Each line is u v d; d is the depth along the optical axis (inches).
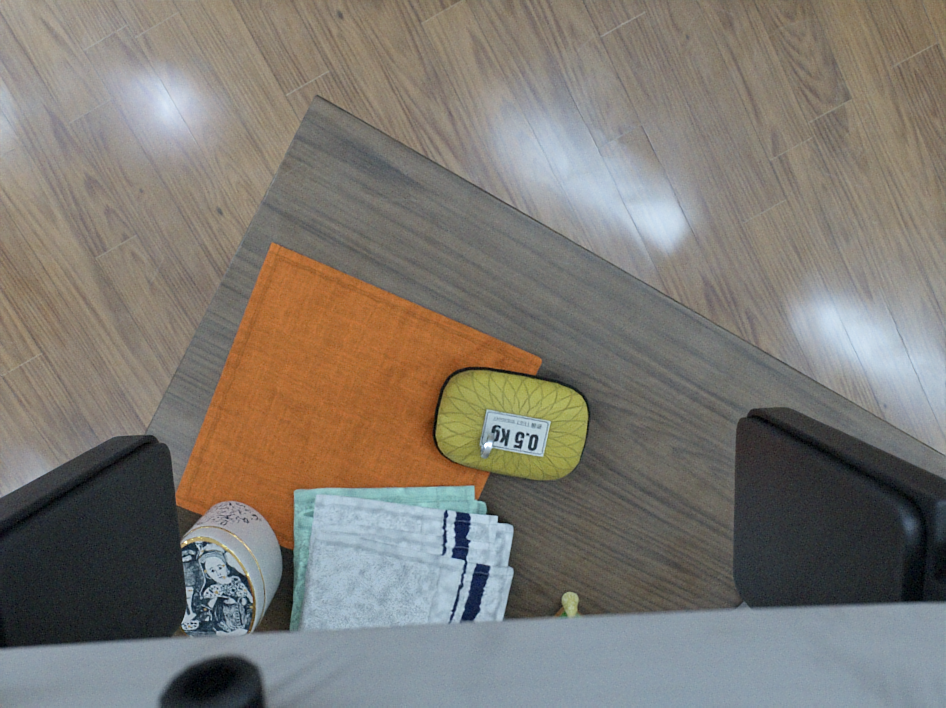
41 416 51.73
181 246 50.11
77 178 49.15
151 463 3.57
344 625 22.48
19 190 49.15
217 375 22.36
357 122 21.27
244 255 21.79
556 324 22.44
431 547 22.34
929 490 2.46
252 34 48.01
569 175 50.18
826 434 3.22
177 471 22.82
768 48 49.22
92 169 49.08
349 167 21.47
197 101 48.59
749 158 50.38
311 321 22.14
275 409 22.52
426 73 48.77
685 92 49.52
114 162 49.06
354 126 21.29
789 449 3.26
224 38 48.00
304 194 21.56
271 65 48.37
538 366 22.60
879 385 53.38
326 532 22.00
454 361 22.49
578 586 23.89
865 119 50.20
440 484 23.11
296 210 21.63
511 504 23.35
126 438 3.64
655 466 23.30
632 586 23.96
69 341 50.93
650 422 23.06
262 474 22.87
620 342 22.60
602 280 22.27
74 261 50.04
